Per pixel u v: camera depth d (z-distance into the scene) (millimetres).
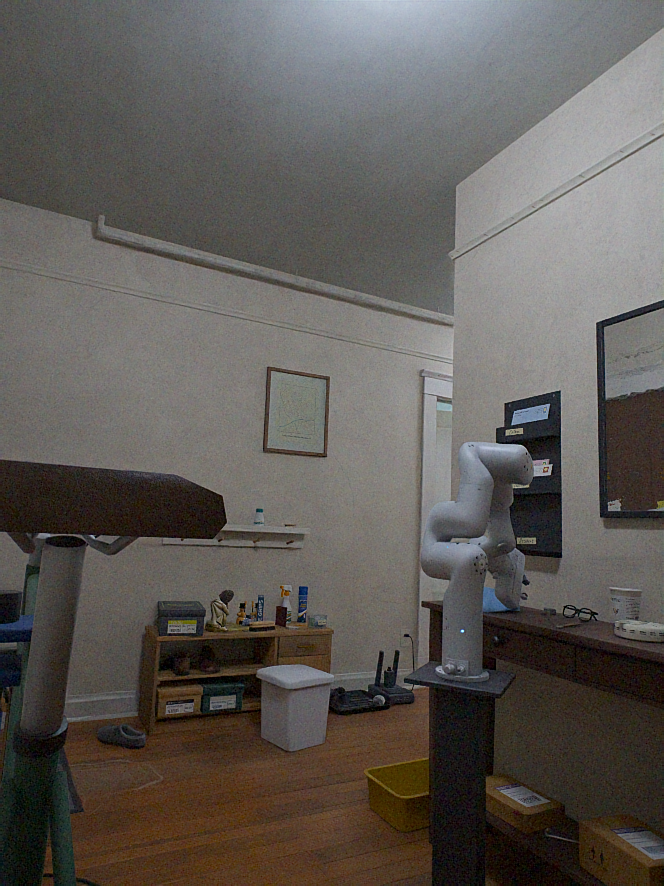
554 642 1618
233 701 3021
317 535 3758
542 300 2232
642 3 1812
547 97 2216
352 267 3729
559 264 2176
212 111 2379
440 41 1987
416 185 2817
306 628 3338
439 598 4540
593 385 1983
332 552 3794
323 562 3757
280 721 2776
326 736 2948
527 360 2267
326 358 3929
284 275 3849
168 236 3441
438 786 1335
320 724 2833
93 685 3067
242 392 3625
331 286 4008
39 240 3177
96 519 286
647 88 1921
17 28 2019
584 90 2160
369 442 4015
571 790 1888
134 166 2775
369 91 2229
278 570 3610
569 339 2096
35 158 2750
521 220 2380
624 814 1584
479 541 1793
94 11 1936
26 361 3084
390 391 4141
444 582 4550
